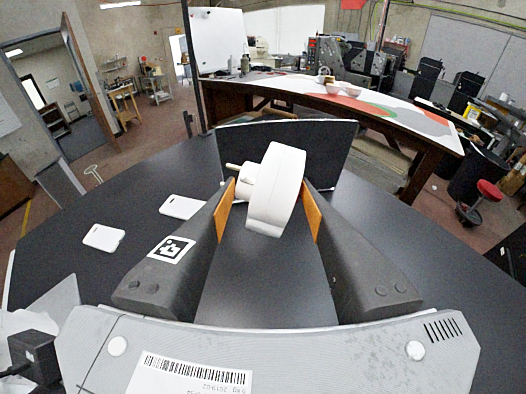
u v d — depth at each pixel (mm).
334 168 534
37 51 2651
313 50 1979
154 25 4868
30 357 88
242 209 567
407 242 474
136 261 440
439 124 915
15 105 1372
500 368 201
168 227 520
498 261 908
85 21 3202
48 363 98
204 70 1609
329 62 2006
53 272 387
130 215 552
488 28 1689
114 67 4743
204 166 727
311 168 518
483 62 2129
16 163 1699
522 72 1654
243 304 379
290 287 405
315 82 1399
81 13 2970
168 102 4469
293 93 1110
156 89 6453
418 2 2263
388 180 1125
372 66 1709
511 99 2004
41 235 478
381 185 1210
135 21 4309
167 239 80
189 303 66
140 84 5905
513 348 218
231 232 510
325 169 531
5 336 154
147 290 54
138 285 56
